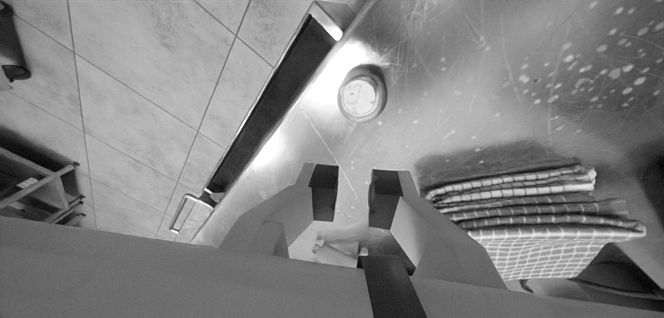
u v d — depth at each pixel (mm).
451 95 194
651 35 146
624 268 300
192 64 941
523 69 172
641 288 279
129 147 1396
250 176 318
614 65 160
